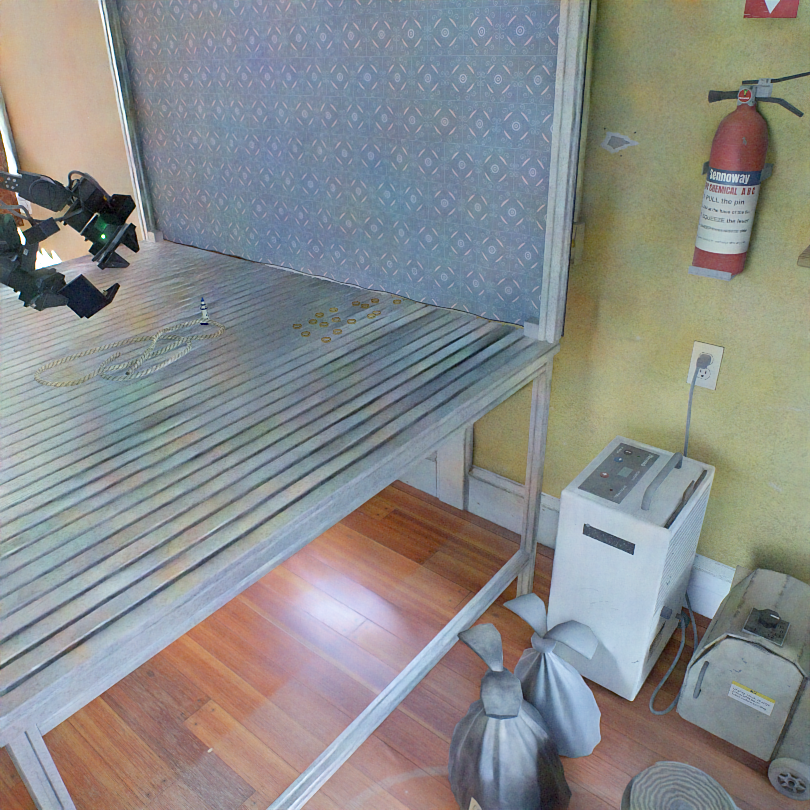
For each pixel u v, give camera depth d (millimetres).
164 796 1477
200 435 1226
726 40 1359
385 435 1212
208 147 2113
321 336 1624
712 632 1500
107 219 1448
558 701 1479
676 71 1442
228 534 978
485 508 2307
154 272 2113
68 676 762
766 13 1295
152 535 979
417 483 2482
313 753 1568
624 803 1170
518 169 1491
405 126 1625
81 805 1458
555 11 1302
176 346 1570
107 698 1710
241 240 2188
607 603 1556
